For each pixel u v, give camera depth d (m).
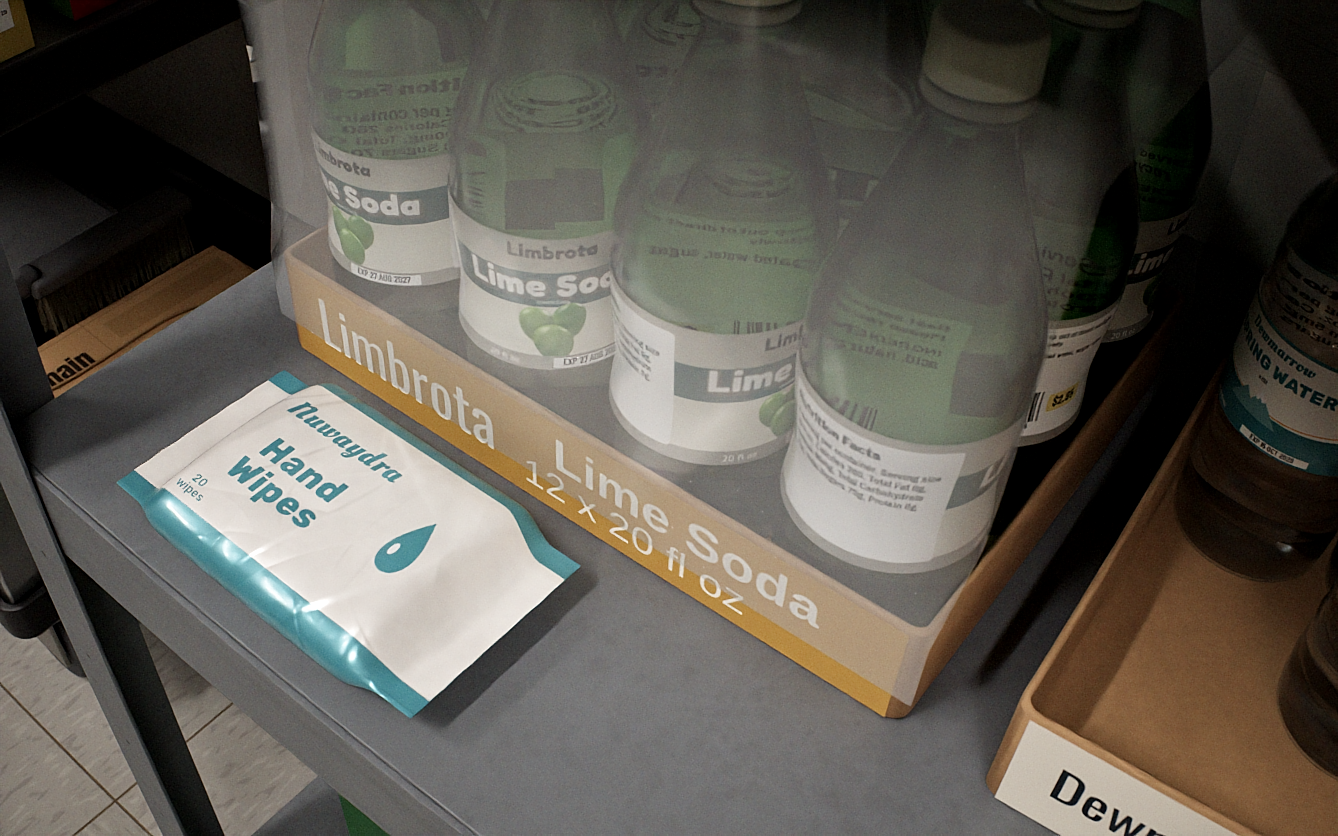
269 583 0.447
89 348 1.024
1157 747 0.440
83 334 1.035
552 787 0.425
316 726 0.446
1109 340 0.508
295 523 0.460
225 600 0.473
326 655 0.432
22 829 0.927
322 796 0.856
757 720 0.447
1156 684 0.459
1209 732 0.445
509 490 0.518
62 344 1.026
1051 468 0.469
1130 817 0.391
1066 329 0.427
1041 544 0.508
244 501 0.467
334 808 0.850
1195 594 0.489
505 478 0.522
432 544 0.457
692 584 0.477
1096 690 0.456
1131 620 0.479
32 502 0.524
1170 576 0.495
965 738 0.444
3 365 0.516
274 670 0.452
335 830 0.839
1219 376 0.509
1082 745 0.386
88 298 1.085
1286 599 0.489
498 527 0.470
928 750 0.441
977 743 0.443
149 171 1.239
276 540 0.455
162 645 1.054
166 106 1.281
